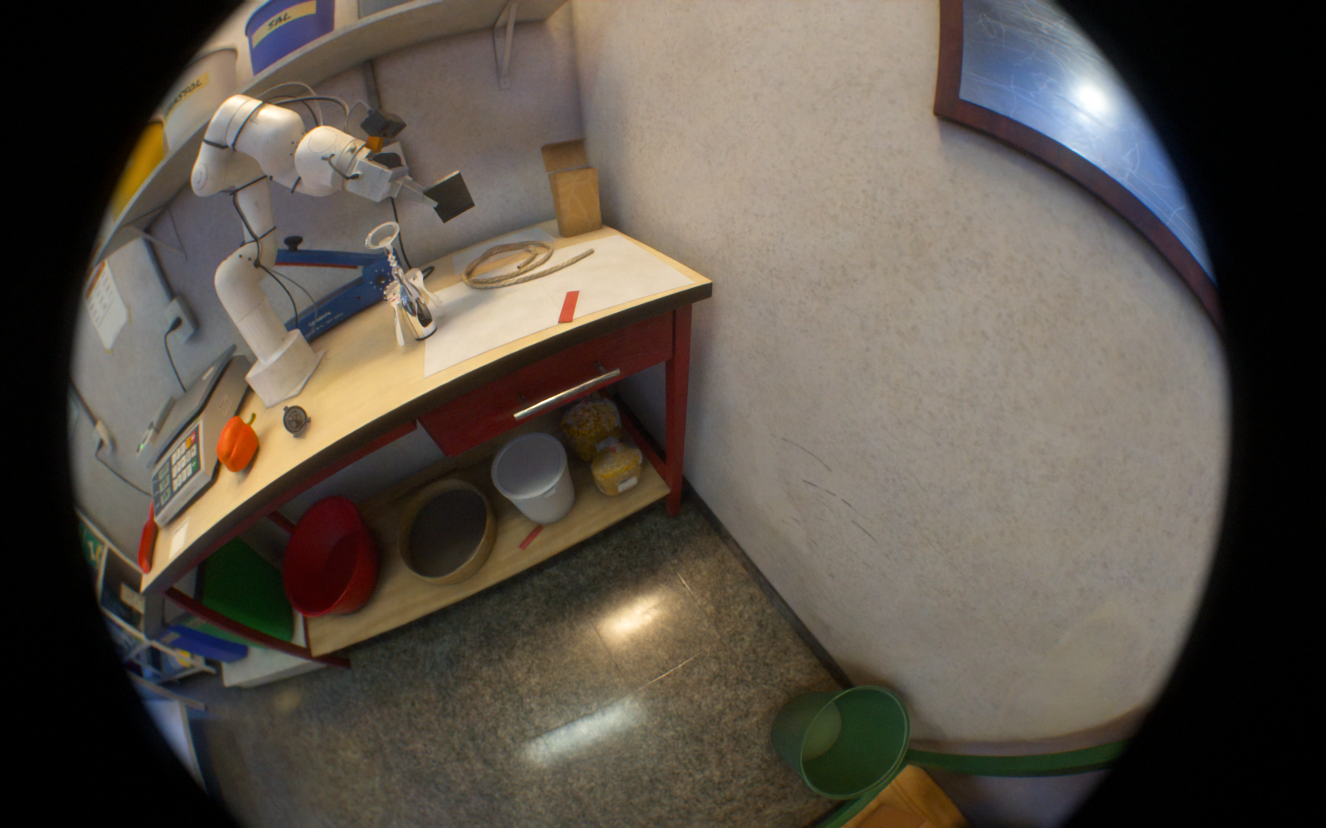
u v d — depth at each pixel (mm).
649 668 817
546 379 493
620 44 402
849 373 412
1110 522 108
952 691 340
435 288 578
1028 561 216
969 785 231
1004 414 228
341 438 322
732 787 549
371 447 380
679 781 576
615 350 530
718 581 987
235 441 256
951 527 327
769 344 533
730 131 369
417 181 565
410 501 904
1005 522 247
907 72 143
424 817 382
